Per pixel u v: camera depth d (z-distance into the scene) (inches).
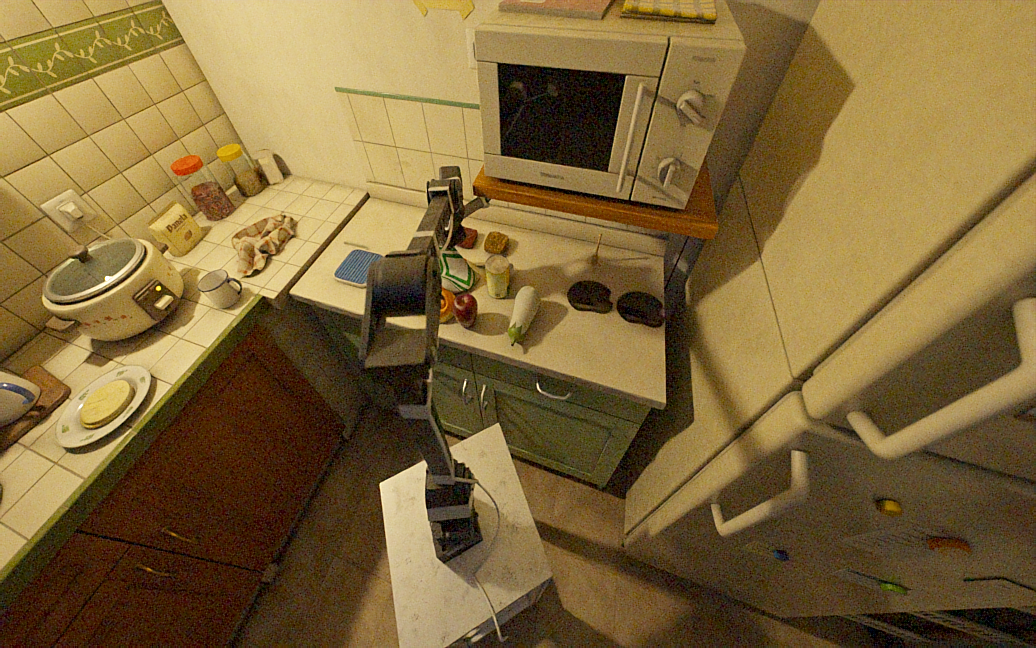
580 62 21.67
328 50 41.52
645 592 51.66
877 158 17.02
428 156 46.88
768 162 28.19
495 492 30.36
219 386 39.10
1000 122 11.92
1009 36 12.12
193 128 50.00
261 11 40.95
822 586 34.36
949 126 13.69
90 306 33.54
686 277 46.78
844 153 19.43
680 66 20.18
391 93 42.50
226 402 40.33
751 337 25.97
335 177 55.63
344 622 50.49
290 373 48.84
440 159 46.58
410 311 15.95
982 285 11.68
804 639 48.11
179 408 34.76
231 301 40.40
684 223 26.04
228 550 43.97
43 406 32.74
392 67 40.38
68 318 33.67
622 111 22.77
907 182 15.12
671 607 50.55
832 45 22.34
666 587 51.96
